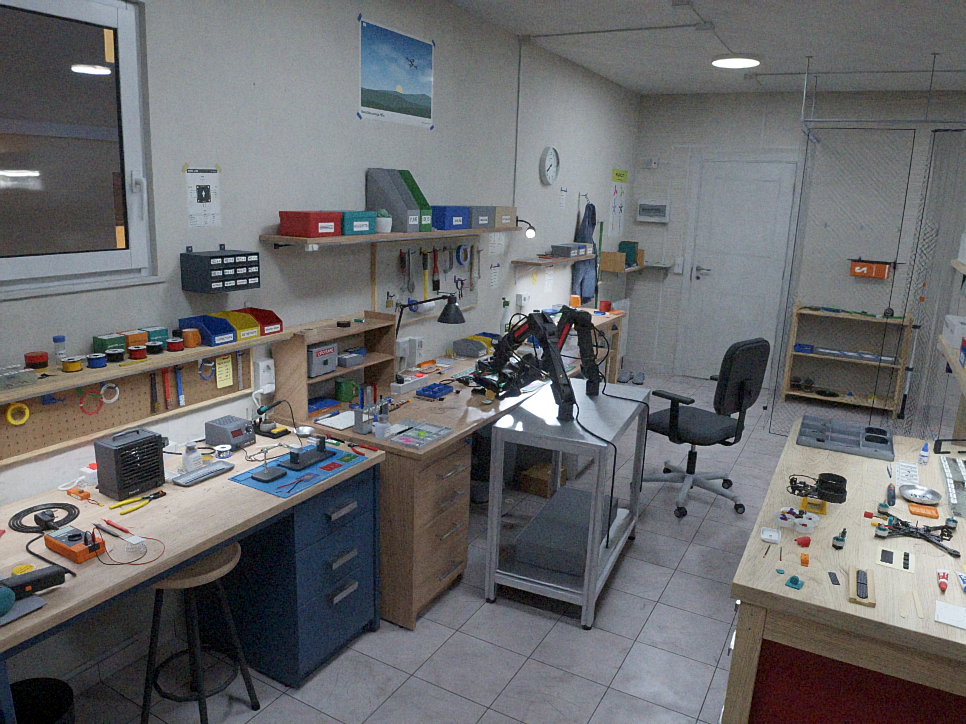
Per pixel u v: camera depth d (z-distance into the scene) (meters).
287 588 2.213
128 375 2.224
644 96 6.383
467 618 2.746
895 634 1.320
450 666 2.458
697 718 2.235
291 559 2.178
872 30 3.622
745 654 1.483
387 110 3.222
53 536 1.705
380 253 3.297
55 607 1.474
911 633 1.305
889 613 1.358
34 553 1.673
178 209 2.327
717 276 6.357
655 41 4.196
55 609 1.467
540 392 3.159
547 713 2.243
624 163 6.272
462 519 2.885
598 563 2.656
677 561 3.235
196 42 2.286
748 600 1.456
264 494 2.082
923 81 4.942
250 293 2.661
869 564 1.548
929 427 5.346
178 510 1.954
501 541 3.373
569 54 4.709
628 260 6.398
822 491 1.758
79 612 1.505
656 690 2.365
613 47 4.424
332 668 2.420
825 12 3.345
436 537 2.714
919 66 4.439
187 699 1.970
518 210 4.549
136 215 2.197
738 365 3.495
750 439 4.949
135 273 2.253
